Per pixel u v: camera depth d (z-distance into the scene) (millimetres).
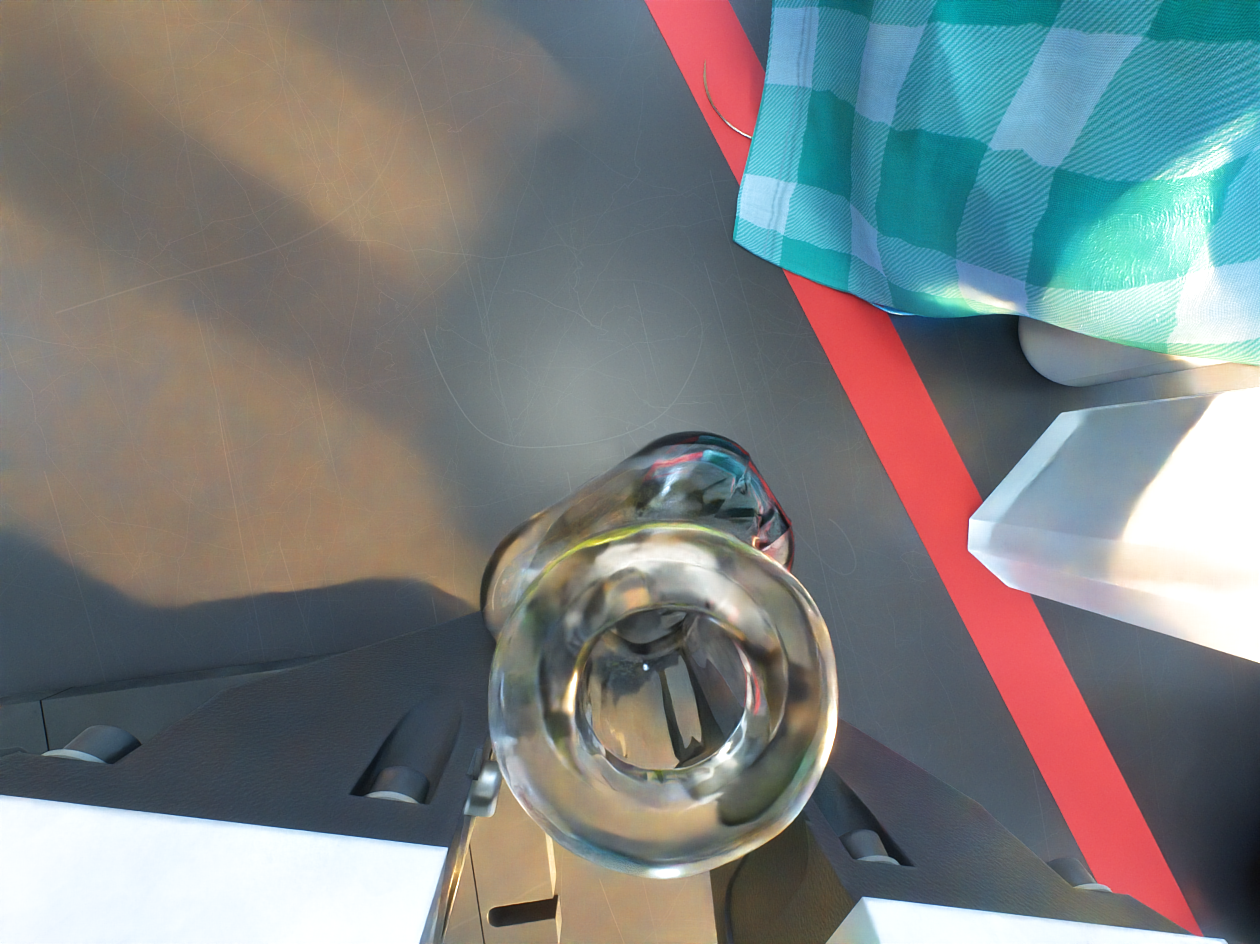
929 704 190
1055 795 192
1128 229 95
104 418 175
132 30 174
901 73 119
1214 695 195
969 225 121
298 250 178
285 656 179
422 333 180
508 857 173
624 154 182
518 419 182
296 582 179
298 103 177
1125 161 87
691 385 184
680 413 184
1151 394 192
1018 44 100
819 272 183
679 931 187
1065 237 103
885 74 123
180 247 176
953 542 189
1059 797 192
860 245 168
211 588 178
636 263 183
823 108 156
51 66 173
